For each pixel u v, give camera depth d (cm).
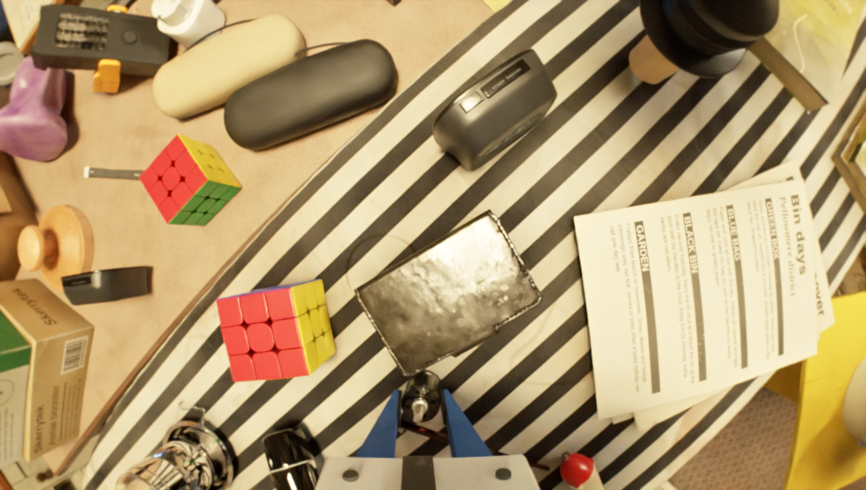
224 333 23.6
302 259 28.8
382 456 17.6
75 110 36.6
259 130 31.1
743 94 25.5
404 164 27.9
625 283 25.9
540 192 27.3
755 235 24.9
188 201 29.6
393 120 27.8
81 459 95.1
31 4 37.2
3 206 31.4
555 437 27.8
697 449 27.0
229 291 29.4
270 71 31.6
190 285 35.9
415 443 28.7
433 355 25.4
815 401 41.0
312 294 26.2
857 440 39.8
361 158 28.1
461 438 19.4
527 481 13.0
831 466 40.8
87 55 27.5
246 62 30.8
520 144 27.2
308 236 28.7
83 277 28.8
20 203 36.2
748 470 100.0
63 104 36.0
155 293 36.3
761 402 99.1
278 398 29.5
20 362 27.6
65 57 26.1
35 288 36.0
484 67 27.2
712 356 25.4
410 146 27.8
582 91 26.7
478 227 24.8
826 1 21.8
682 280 25.5
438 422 28.5
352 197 28.3
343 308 28.7
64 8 25.1
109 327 37.1
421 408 23.7
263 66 31.1
